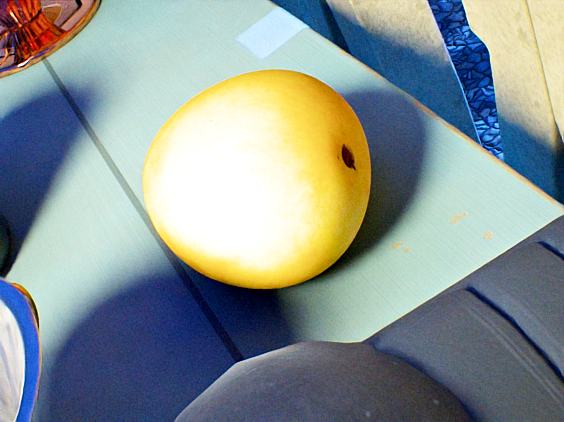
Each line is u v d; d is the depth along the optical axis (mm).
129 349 340
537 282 55
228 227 286
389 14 616
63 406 331
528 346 52
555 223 61
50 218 424
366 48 629
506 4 413
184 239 301
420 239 325
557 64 403
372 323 305
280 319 323
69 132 477
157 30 525
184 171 295
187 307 345
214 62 473
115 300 364
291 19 476
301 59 443
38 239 415
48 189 444
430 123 371
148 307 353
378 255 327
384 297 312
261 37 473
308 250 289
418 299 305
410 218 335
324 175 287
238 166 283
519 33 418
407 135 371
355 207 300
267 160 282
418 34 629
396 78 634
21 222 431
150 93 474
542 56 411
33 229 423
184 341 332
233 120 292
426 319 53
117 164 436
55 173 452
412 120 376
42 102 514
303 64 439
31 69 553
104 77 507
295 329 316
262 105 294
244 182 282
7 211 443
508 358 51
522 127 476
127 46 525
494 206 323
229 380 51
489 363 51
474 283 56
